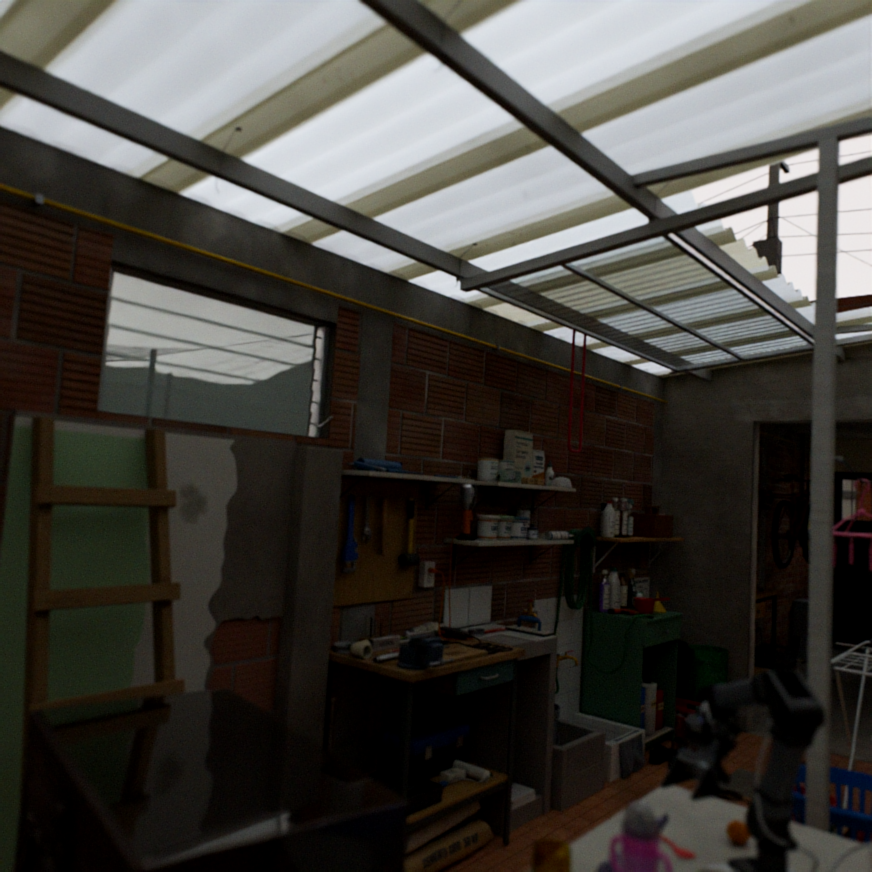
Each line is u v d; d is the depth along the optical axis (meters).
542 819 3.648
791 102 2.216
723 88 2.168
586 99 2.158
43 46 1.905
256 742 1.614
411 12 1.715
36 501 2.142
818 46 2.002
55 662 2.311
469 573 3.957
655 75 2.114
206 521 2.718
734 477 5.495
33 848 1.623
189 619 2.664
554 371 4.629
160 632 2.377
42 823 1.536
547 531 4.180
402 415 3.561
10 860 2.212
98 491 2.283
